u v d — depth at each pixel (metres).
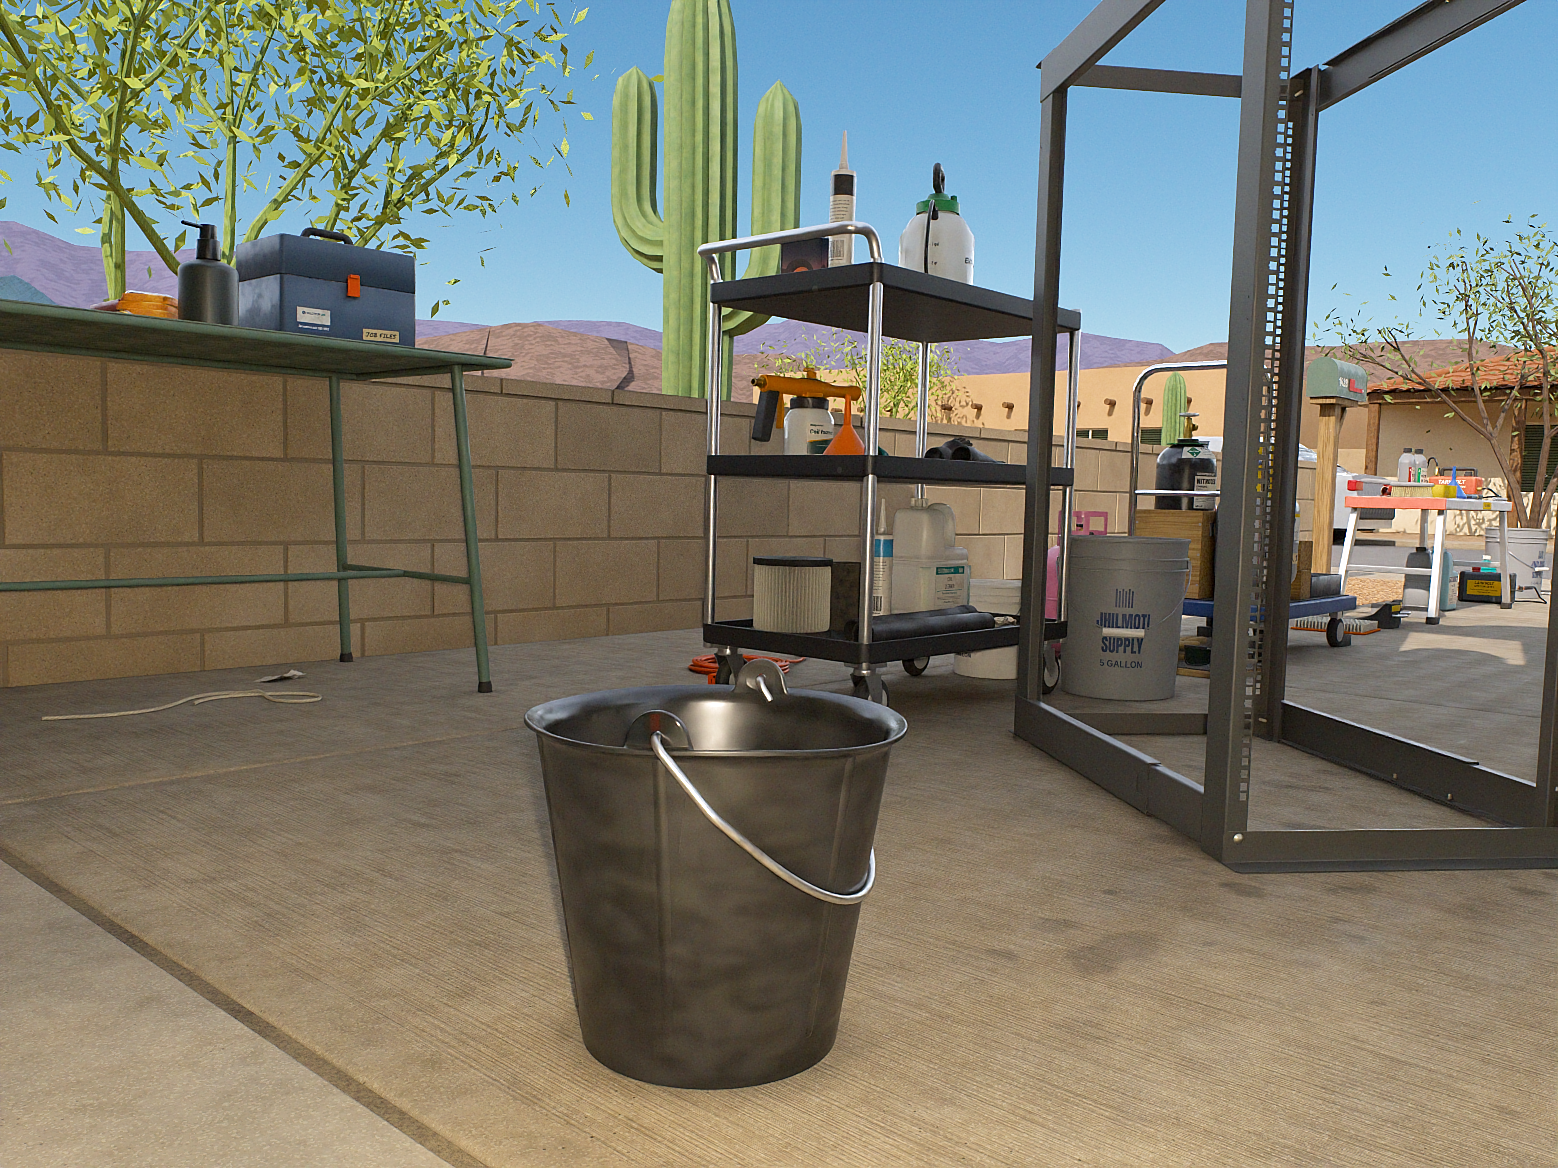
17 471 2.603
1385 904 1.411
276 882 1.386
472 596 2.679
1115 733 2.401
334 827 1.613
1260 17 1.492
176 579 2.493
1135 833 1.686
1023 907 1.368
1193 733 2.423
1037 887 1.440
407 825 1.631
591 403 3.713
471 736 2.221
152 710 2.375
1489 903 1.425
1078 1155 0.852
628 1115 0.890
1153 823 1.741
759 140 7.185
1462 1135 0.893
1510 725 2.622
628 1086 0.934
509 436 3.501
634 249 7.589
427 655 3.258
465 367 2.765
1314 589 3.849
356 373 3.082
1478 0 1.860
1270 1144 0.873
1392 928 1.331
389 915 1.289
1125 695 2.816
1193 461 3.715
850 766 0.915
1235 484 1.536
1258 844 1.556
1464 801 1.864
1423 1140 0.885
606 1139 0.857
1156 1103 0.929
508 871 1.447
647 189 7.618
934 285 2.388
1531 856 1.609
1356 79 2.173
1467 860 1.590
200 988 1.098
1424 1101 0.943
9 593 2.608
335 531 3.136
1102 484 6.066
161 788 1.791
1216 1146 0.869
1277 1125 0.901
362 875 1.418
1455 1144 0.880
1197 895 1.426
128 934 1.223
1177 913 1.361
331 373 3.039
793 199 7.196
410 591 3.307
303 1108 0.888
